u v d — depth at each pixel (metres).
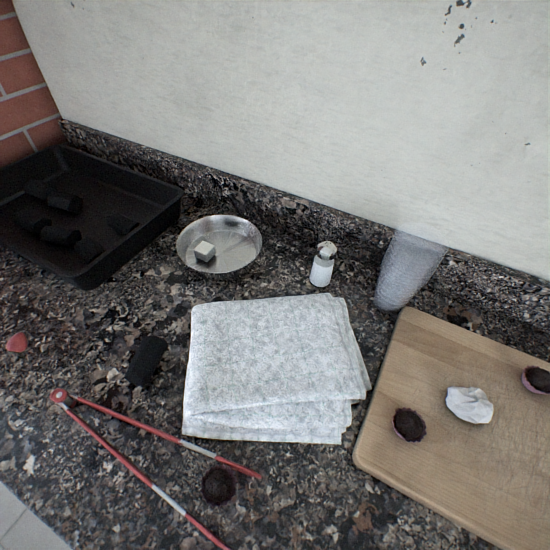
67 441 0.364
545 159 0.358
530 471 0.338
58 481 0.338
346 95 0.416
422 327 0.457
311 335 0.431
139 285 0.521
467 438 0.359
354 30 0.364
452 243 0.485
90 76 0.619
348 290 0.528
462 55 0.333
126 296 0.505
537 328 0.488
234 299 0.508
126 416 0.362
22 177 0.668
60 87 0.686
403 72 0.368
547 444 0.357
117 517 0.319
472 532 0.315
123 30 0.513
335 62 0.396
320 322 0.443
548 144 0.348
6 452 0.354
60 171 0.730
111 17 0.507
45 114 0.718
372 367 0.437
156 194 0.642
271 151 0.533
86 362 0.429
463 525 0.314
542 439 0.360
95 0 0.500
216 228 0.596
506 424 0.370
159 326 0.470
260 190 0.579
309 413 0.372
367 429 0.362
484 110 0.355
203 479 0.335
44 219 0.577
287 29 0.397
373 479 0.348
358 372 0.408
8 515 1.009
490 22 0.306
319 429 0.374
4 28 0.589
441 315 0.499
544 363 0.425
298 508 0.329
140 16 0.482
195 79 0.510
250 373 0.393
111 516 0.319
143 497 0.331
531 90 0.325
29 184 0.646
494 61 0.324
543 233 0.412
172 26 0.468
